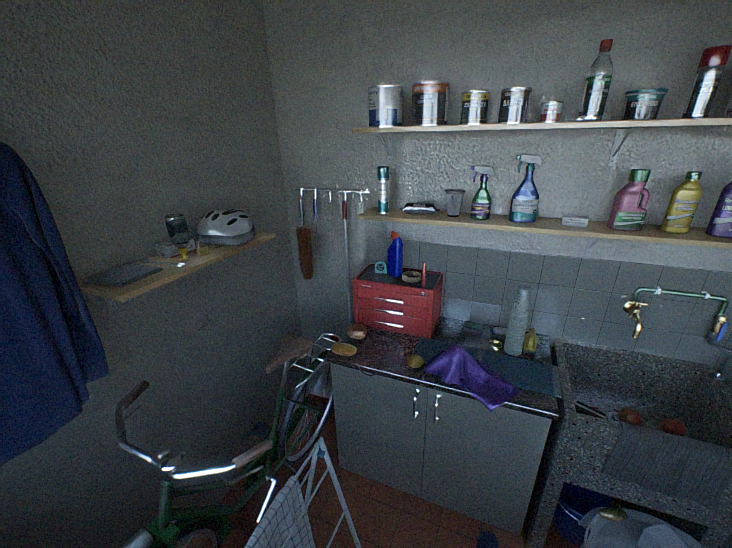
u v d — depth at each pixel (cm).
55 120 95.4
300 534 88.5
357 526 169.4
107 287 100.4
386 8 141.5
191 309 147.2
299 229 192.8
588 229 129.1
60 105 96.0
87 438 115.1
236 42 149.5
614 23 117.2
